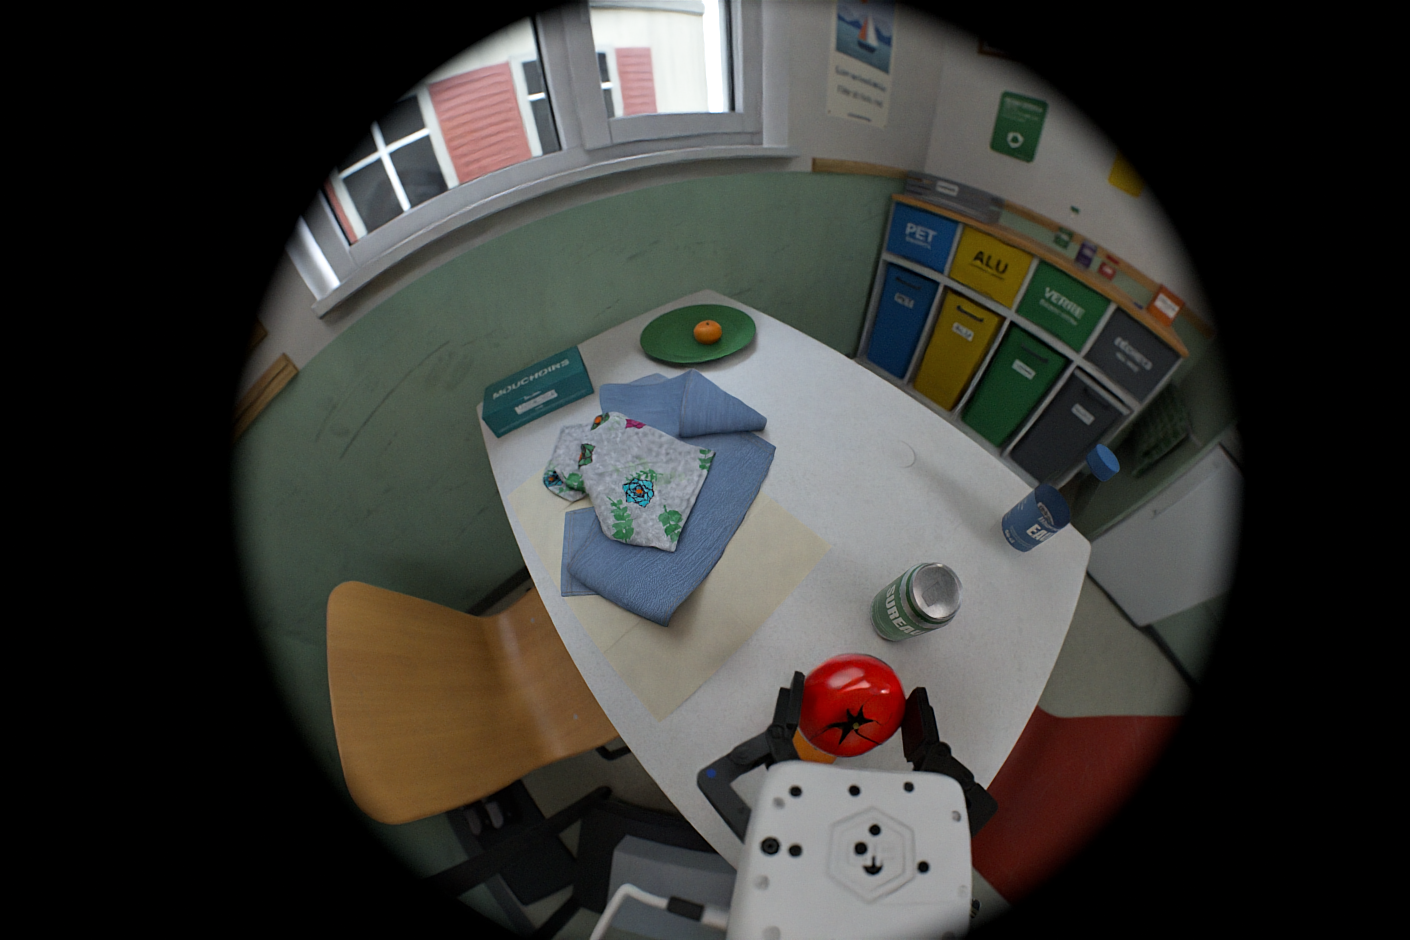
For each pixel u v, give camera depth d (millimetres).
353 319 315
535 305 588
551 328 651
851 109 628
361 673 244
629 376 614
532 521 434
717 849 209
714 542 407
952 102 680
